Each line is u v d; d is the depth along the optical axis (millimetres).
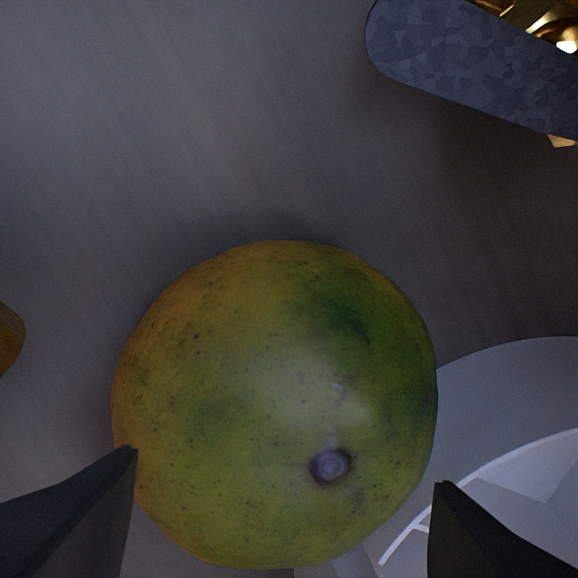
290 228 299
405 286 316
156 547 334
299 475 253
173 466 255
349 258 272
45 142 273
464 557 160
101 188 282
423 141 298
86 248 288
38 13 260
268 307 254
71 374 302
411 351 264
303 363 250
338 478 256
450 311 323
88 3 262
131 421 261
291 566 274
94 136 276
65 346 298
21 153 273
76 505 148
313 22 277
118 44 268
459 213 310
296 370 249
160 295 272
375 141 295
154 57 271
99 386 306
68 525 141
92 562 155
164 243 292
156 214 288
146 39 269
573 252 325
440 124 297
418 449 268
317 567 328
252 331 251
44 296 291
